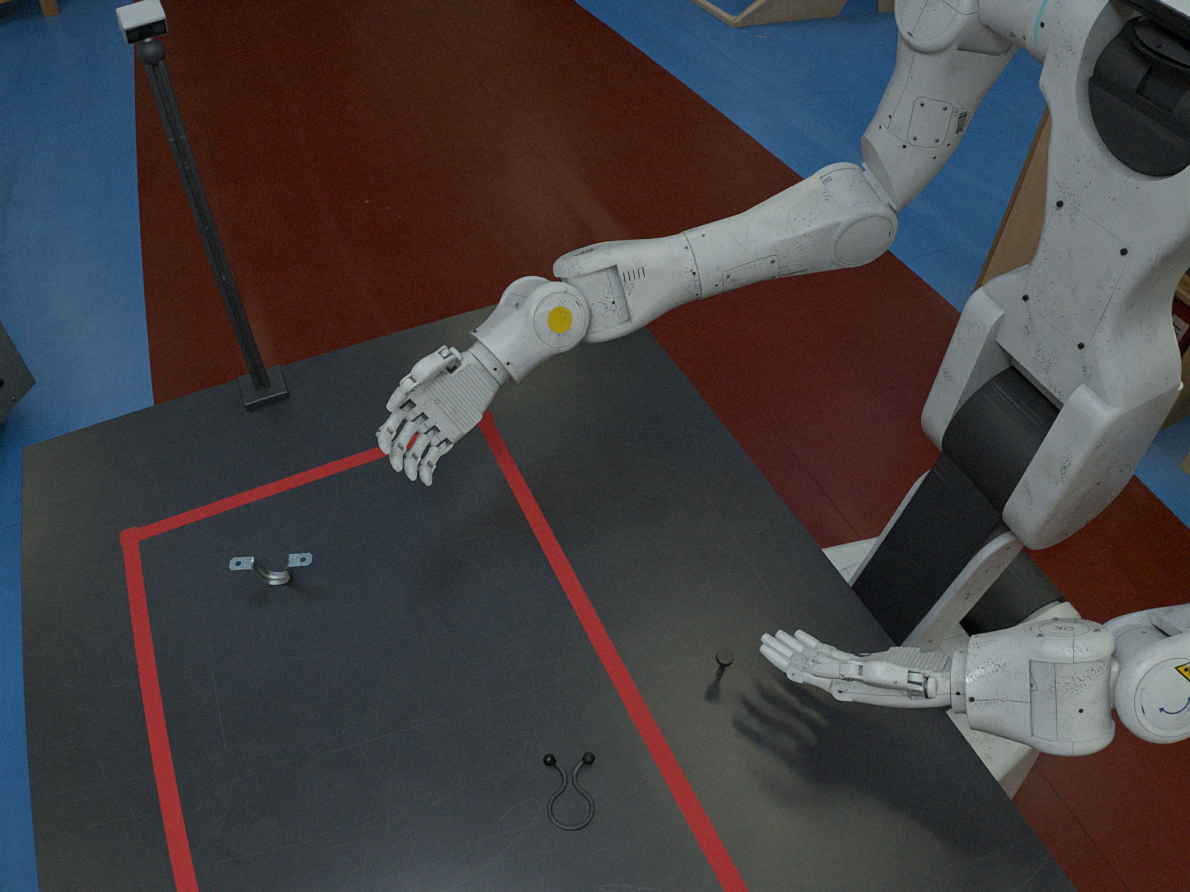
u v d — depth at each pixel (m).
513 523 0.931
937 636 1.051
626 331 0.902
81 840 0.674
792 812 0.715
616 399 1.067
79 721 0.752
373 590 0.867
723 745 0.759
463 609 0.854
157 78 0.738
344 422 1.032
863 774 0.738
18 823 1.408
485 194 2.912
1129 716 0.565
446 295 2.510
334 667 0.805
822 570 0.893
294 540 0.908
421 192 2.920
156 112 3.430
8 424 2.123
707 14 4.237
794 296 2.536
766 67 3.756
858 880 0.673
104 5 4.551
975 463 0.865
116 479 0.962
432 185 2.953
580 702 0.787
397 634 0.833
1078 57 0.573
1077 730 0.585
